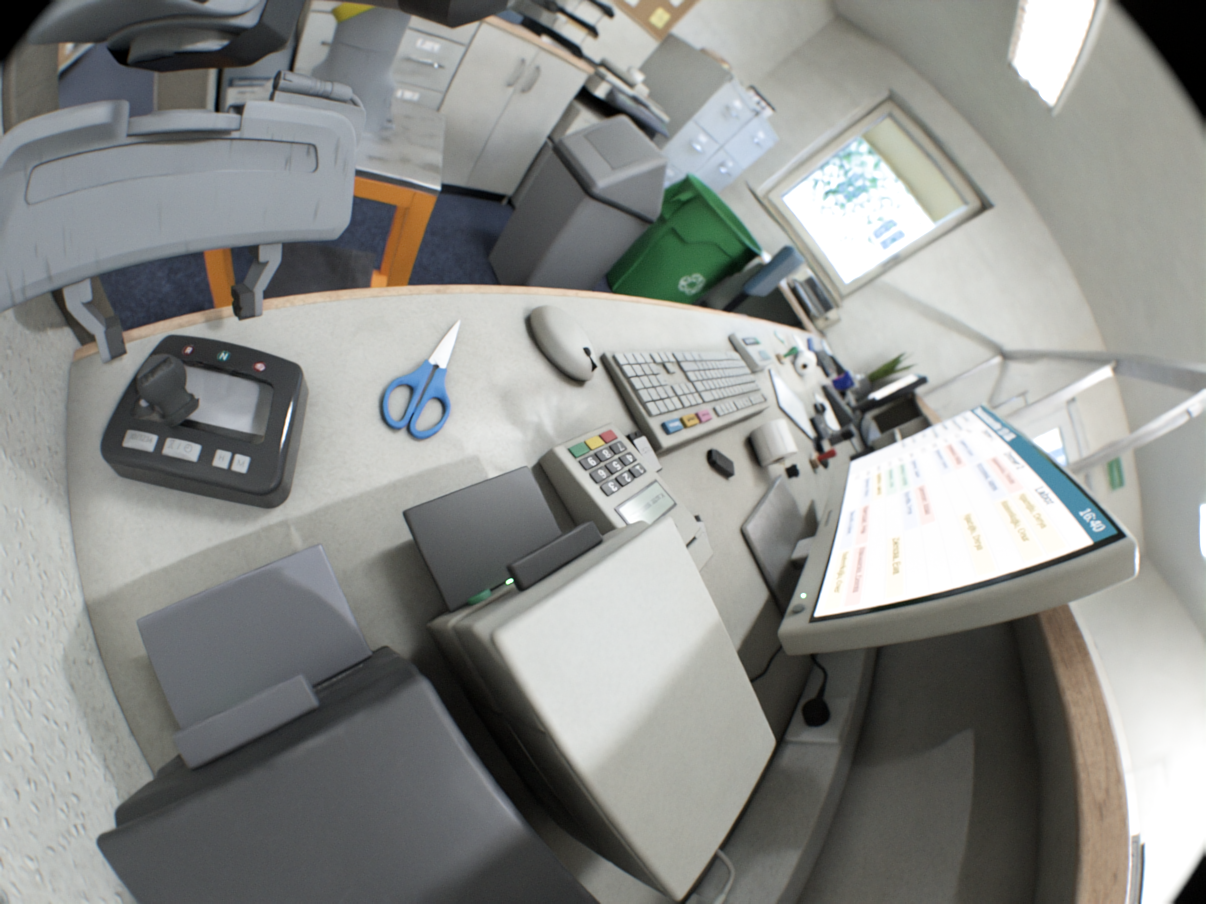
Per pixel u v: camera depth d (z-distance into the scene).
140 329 0.143
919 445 0.487
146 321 0.562
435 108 0.980
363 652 0.163
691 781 0.146
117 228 0.053
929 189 1.337
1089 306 0.775
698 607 0.191
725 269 1.683
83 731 0.050
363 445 0.238
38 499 0.065
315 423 0.220
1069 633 0.120
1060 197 0.565
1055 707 0.111
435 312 0.316
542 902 0.087
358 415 0.242
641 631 0.162
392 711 0.094
